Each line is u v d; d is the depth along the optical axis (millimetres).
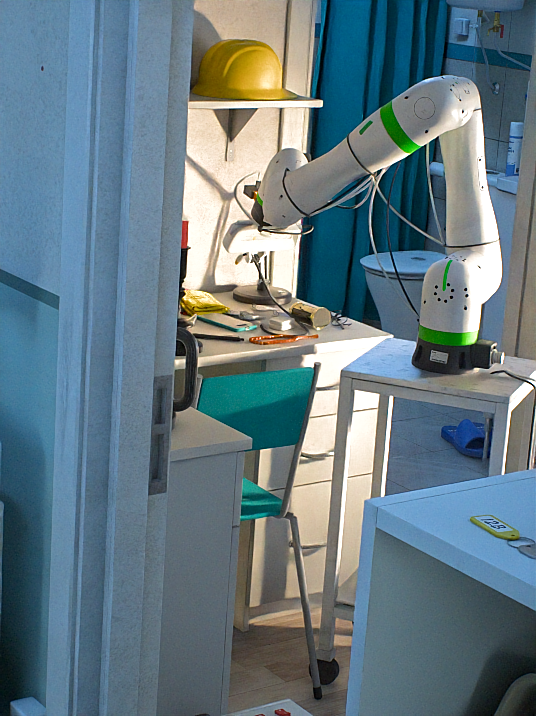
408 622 1399
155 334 2464
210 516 3103
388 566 1368
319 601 4348
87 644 2569
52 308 2522
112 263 2421
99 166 2367
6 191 2613
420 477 5441
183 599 3116
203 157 4381
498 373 3760
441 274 3693
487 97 6917
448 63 7095
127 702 2610
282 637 4160
